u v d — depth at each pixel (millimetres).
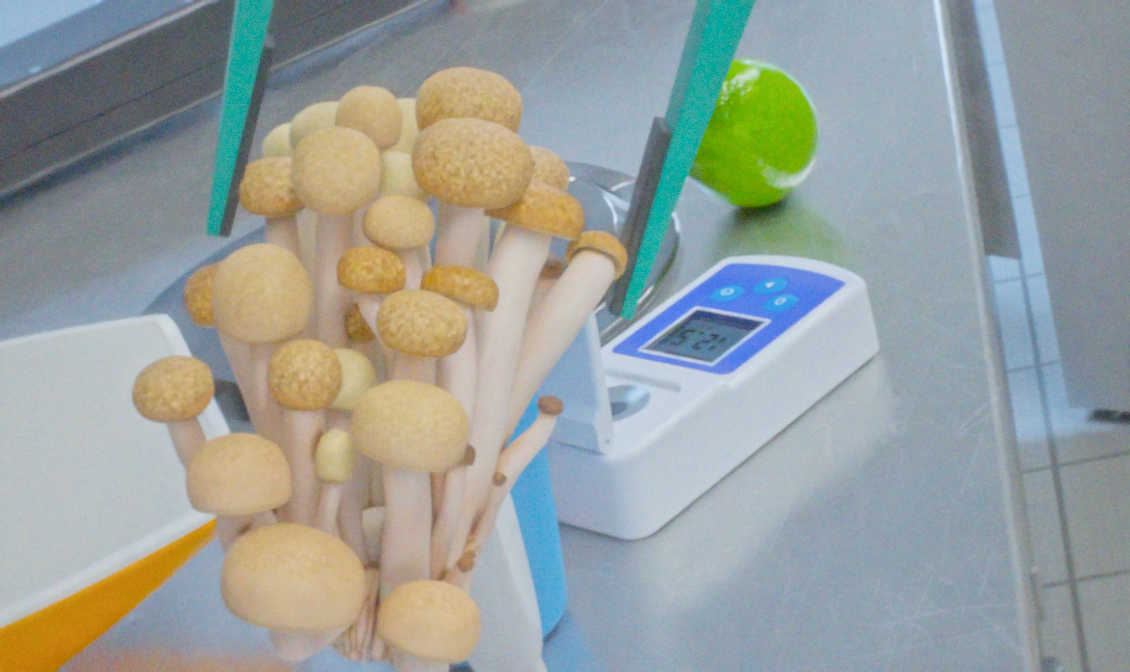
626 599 818
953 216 993
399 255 422
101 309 1108
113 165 1254
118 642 867
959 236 978
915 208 1007
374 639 439
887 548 807
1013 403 2689
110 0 1289
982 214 2197
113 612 774
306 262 456
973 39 2115
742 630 787
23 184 1234
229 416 980
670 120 441
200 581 889
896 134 1070
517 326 432
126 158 1257
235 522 401
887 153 1056
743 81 1009
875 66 1136
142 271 1133
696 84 435
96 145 1245
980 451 843
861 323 904
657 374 874
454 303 406
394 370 407
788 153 1012
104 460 883
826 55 1160
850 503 835
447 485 418
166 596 886
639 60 1207
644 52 1214
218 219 435
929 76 1113
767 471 864
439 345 400
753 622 790
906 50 1144
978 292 937
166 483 850
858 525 822
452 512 421
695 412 851
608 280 438
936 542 803
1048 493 2526
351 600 393
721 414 860
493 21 1299
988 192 2181
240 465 395
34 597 750
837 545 815
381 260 413
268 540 394
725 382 861
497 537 513
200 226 1161
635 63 1205
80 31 1260
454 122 423
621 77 1194
